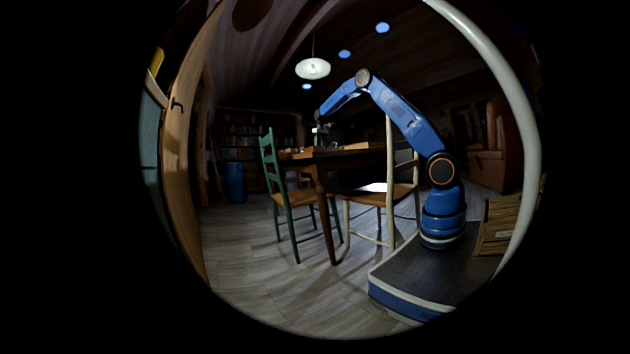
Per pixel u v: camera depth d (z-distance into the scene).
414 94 5.016
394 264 0.325
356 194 0.842
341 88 0.834
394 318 0.134
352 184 2.926
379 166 3.090
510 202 0.205
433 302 0.097
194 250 0.216
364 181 2.700
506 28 1.056
